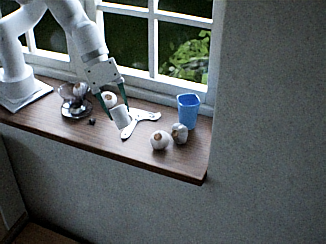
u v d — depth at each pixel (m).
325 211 0.955
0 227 1.495
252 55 0.795
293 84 0.794
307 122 0.831
